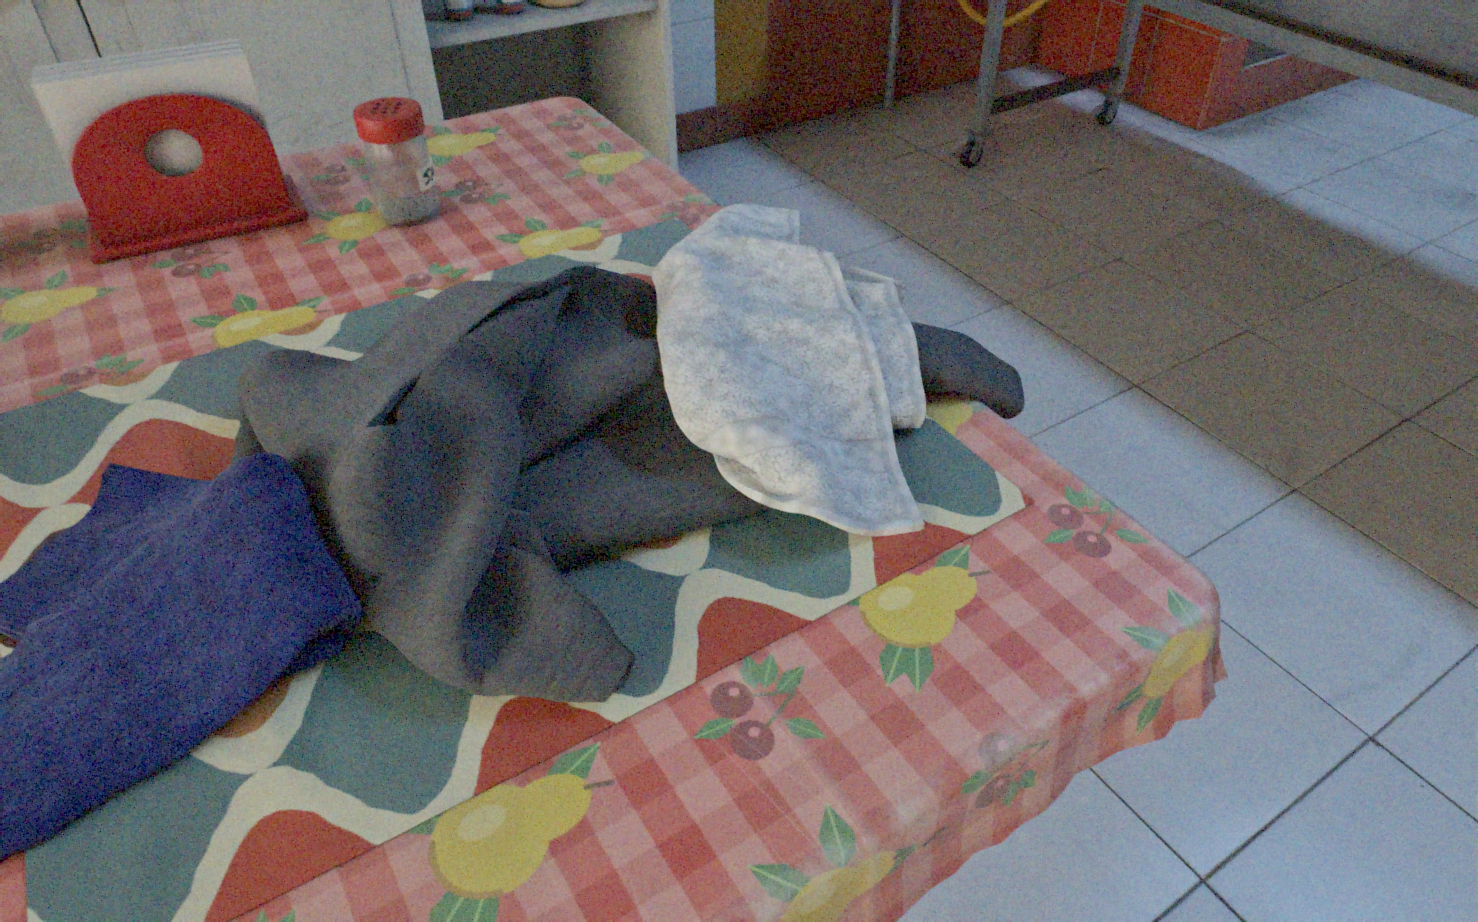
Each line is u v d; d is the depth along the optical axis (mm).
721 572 461
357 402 483
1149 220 2343
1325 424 1763
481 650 409
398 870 352
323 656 412
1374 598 1452
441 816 368
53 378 566
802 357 544
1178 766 1234
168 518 460
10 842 351
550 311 537
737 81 2563
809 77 2685
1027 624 442
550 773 382
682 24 2395
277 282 649
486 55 2165
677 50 2423
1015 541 482
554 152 809
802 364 541
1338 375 1878
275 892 344
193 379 566
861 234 2263
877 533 478
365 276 657
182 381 565
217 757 384
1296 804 1198
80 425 533
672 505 470
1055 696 413
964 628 440
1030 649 432
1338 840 1163
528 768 383
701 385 502
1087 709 416
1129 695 437
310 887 347
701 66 2482
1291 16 1776
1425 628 1410
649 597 449
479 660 402
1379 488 1636
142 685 391
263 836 360
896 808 373
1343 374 1881
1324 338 1973
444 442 471
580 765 385
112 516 469
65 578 440
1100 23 2901
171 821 363
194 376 569
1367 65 1672
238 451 499
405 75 1695
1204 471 1660
